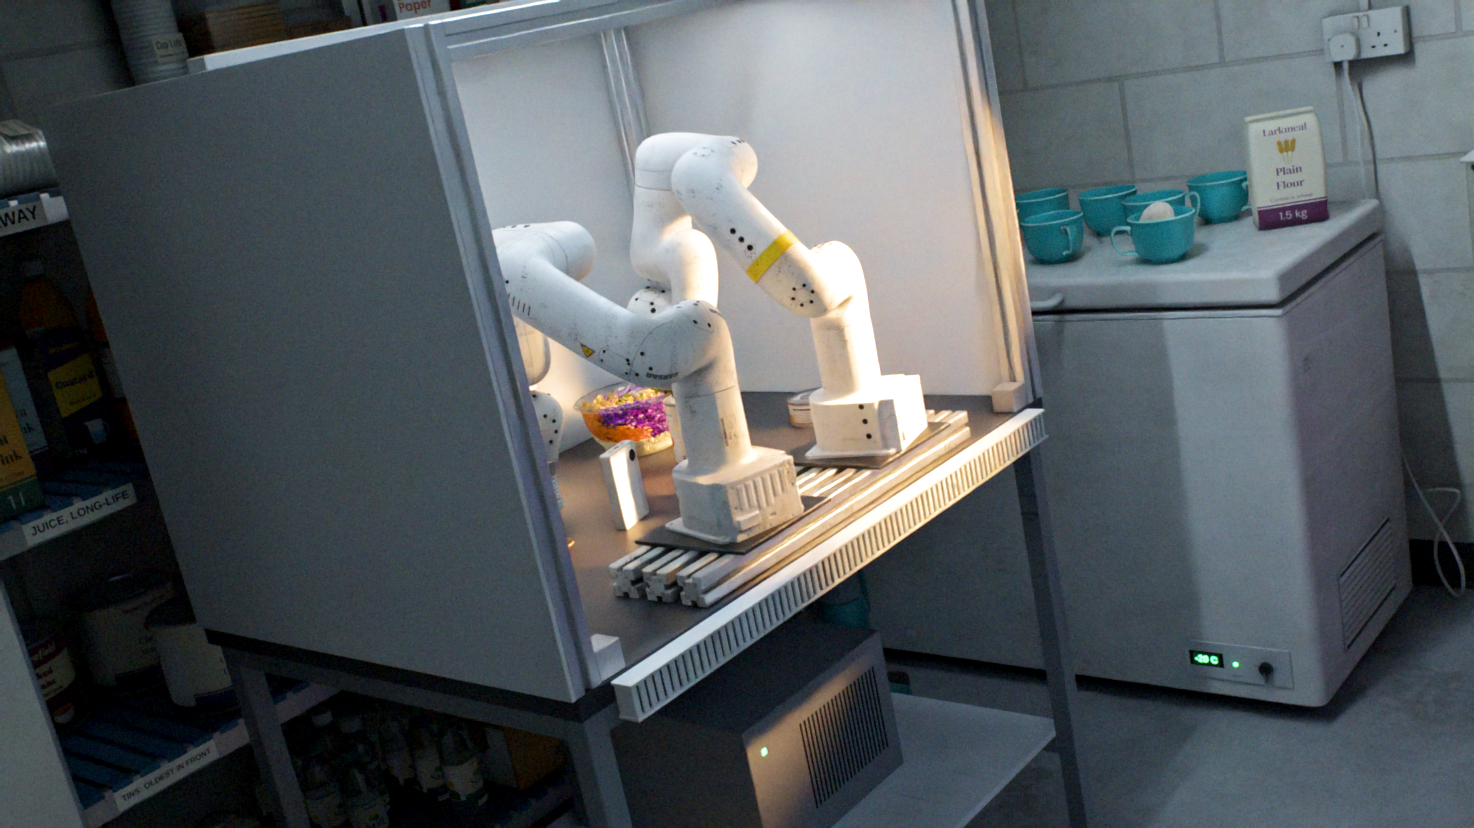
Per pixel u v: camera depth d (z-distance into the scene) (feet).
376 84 4.846
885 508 6.585
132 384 6.439
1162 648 9.567
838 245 6.746
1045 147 11.304
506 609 5.336
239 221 5.561
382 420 5.421
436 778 8.864
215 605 6.628
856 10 7.621
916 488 6.756
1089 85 10.935
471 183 4.892
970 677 10.592
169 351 6.165
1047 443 9.587
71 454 7.420
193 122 5.535
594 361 5.867
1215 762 8.952
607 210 8.656
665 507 7.147
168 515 6.622
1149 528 9.342
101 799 6.936
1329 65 9.890
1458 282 9.844
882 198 7.893
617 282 8.729
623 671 5.466
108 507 6.934
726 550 6.004
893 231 7.918
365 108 4.917
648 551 6.246
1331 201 10.166
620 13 5.383
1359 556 9.434
